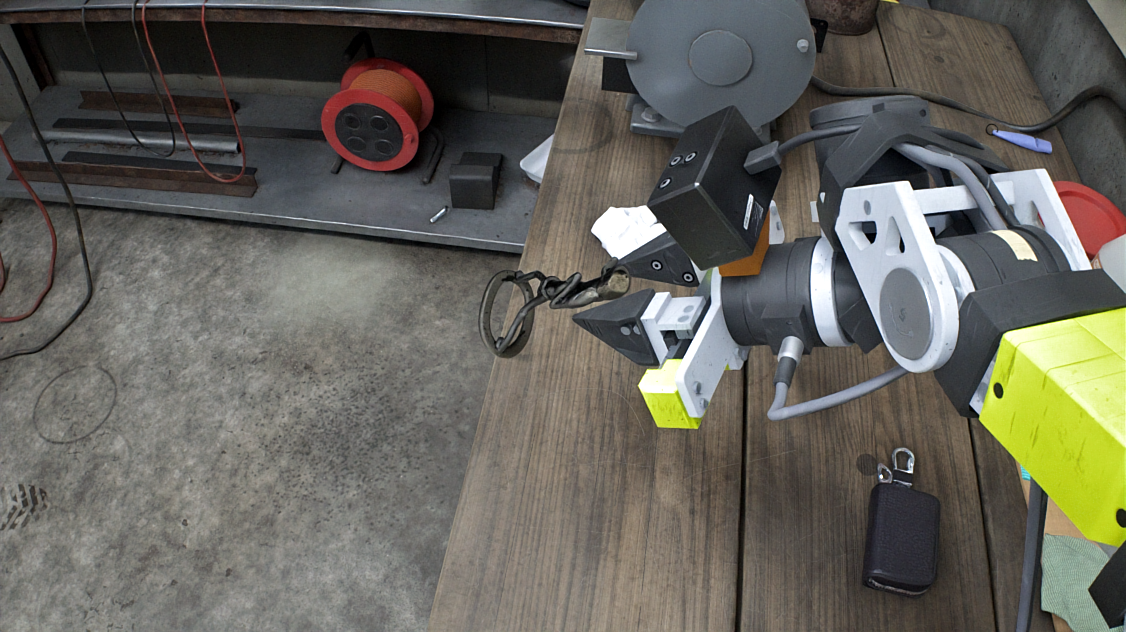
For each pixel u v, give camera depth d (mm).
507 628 529
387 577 1450
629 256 480
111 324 1811
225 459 1594
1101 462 205
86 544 1449
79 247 1976
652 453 620
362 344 1797
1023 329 246
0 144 1657
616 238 745
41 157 1949
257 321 1830
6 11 1382
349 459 1607
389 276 1931
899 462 619
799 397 658
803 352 381
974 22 1104
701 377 380
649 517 585
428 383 1734
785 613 539
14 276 1905
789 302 380
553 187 815
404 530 1513
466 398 1713
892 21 1082
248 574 1437
